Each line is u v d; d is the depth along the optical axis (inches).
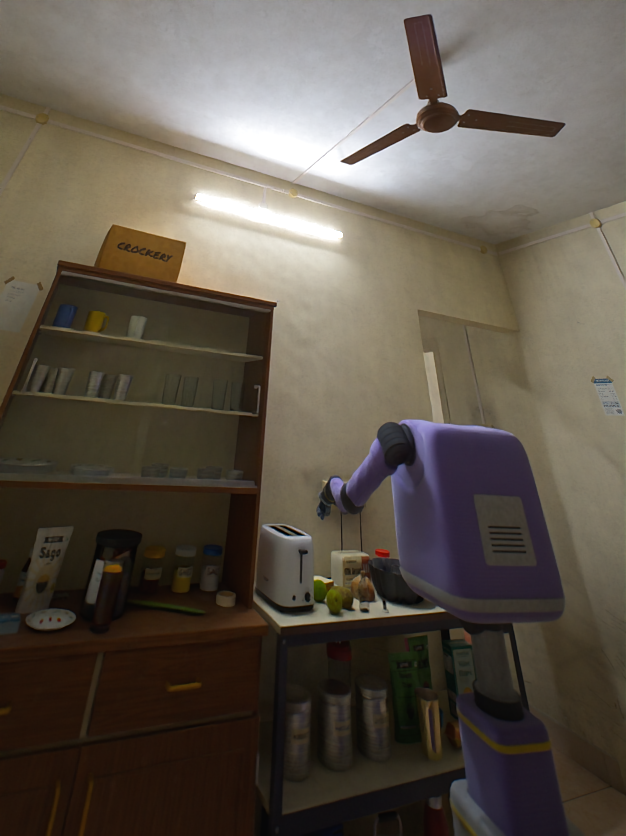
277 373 86.54
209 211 100.63
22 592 50.99
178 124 98.11
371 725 54.91
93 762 41.66
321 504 70.68
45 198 85.10
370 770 51.73
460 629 75.84
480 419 127.74
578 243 119.16
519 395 119.71
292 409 83.92
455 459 51.55
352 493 58.02
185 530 65.91
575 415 105.69
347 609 59.47
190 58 79.39
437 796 53.11
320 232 112.43
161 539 64.08
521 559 47.11
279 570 59.57
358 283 108.69
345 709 54.27
